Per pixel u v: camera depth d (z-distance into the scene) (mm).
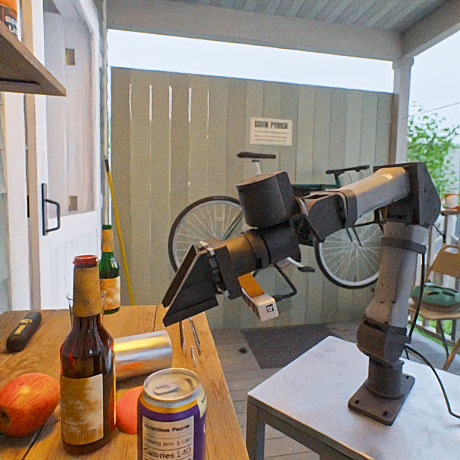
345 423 542
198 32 2285
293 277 2670
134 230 2396
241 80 2451
